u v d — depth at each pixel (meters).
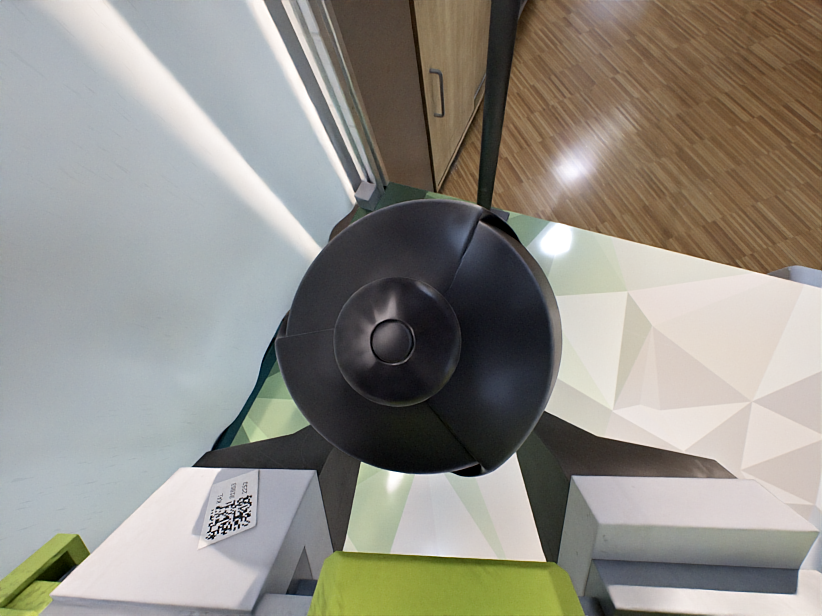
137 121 0.196
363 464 0.354
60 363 0.211
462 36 0.890
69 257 0.204
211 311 0.320
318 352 0.055
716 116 1.140
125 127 0.193
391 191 0.459
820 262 0.935
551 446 0.079
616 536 0.055
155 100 0.201
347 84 0.316
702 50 1.233
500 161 1.280
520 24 1.482
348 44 0.496
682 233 1.044
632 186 1.129
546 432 0.087
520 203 1.204
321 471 0.074
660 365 0.321
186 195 0.243
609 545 0.056
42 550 0.066
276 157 0.323
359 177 0.467
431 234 0.053
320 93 0.340
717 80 1.181
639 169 1.143
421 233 0.054
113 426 0.263
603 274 0.360
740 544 0.053
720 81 1.178
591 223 1.121
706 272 0.337
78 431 0.241
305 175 0.368
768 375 0.299
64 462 0.248
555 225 0.389
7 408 0.196
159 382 0.284
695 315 0.327
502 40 0.190
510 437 0.052
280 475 0.070
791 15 1.196
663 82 1.228
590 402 0.324
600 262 0.364
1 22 0.141
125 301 0.243
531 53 1.415
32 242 0.186
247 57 0.253
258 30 0.247
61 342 0.210
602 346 0.337
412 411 0.051
